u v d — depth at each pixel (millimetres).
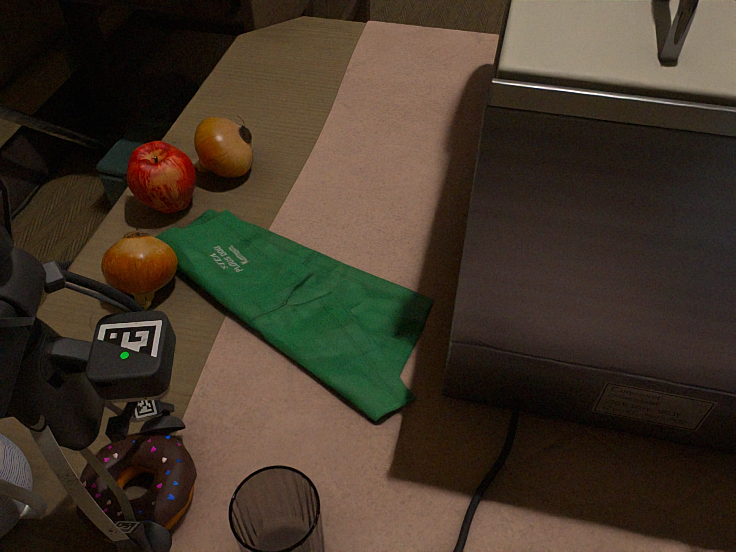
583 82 371
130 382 403
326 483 586
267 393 648
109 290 420
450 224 804
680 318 479
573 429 619
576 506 570
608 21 409
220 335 696
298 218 813
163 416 586
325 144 911
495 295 508
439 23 2594
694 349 500
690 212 409
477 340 555
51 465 433
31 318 357
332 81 1018
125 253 679
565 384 572
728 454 601
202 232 786
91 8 1913
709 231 416
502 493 578
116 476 562
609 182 406
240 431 621
